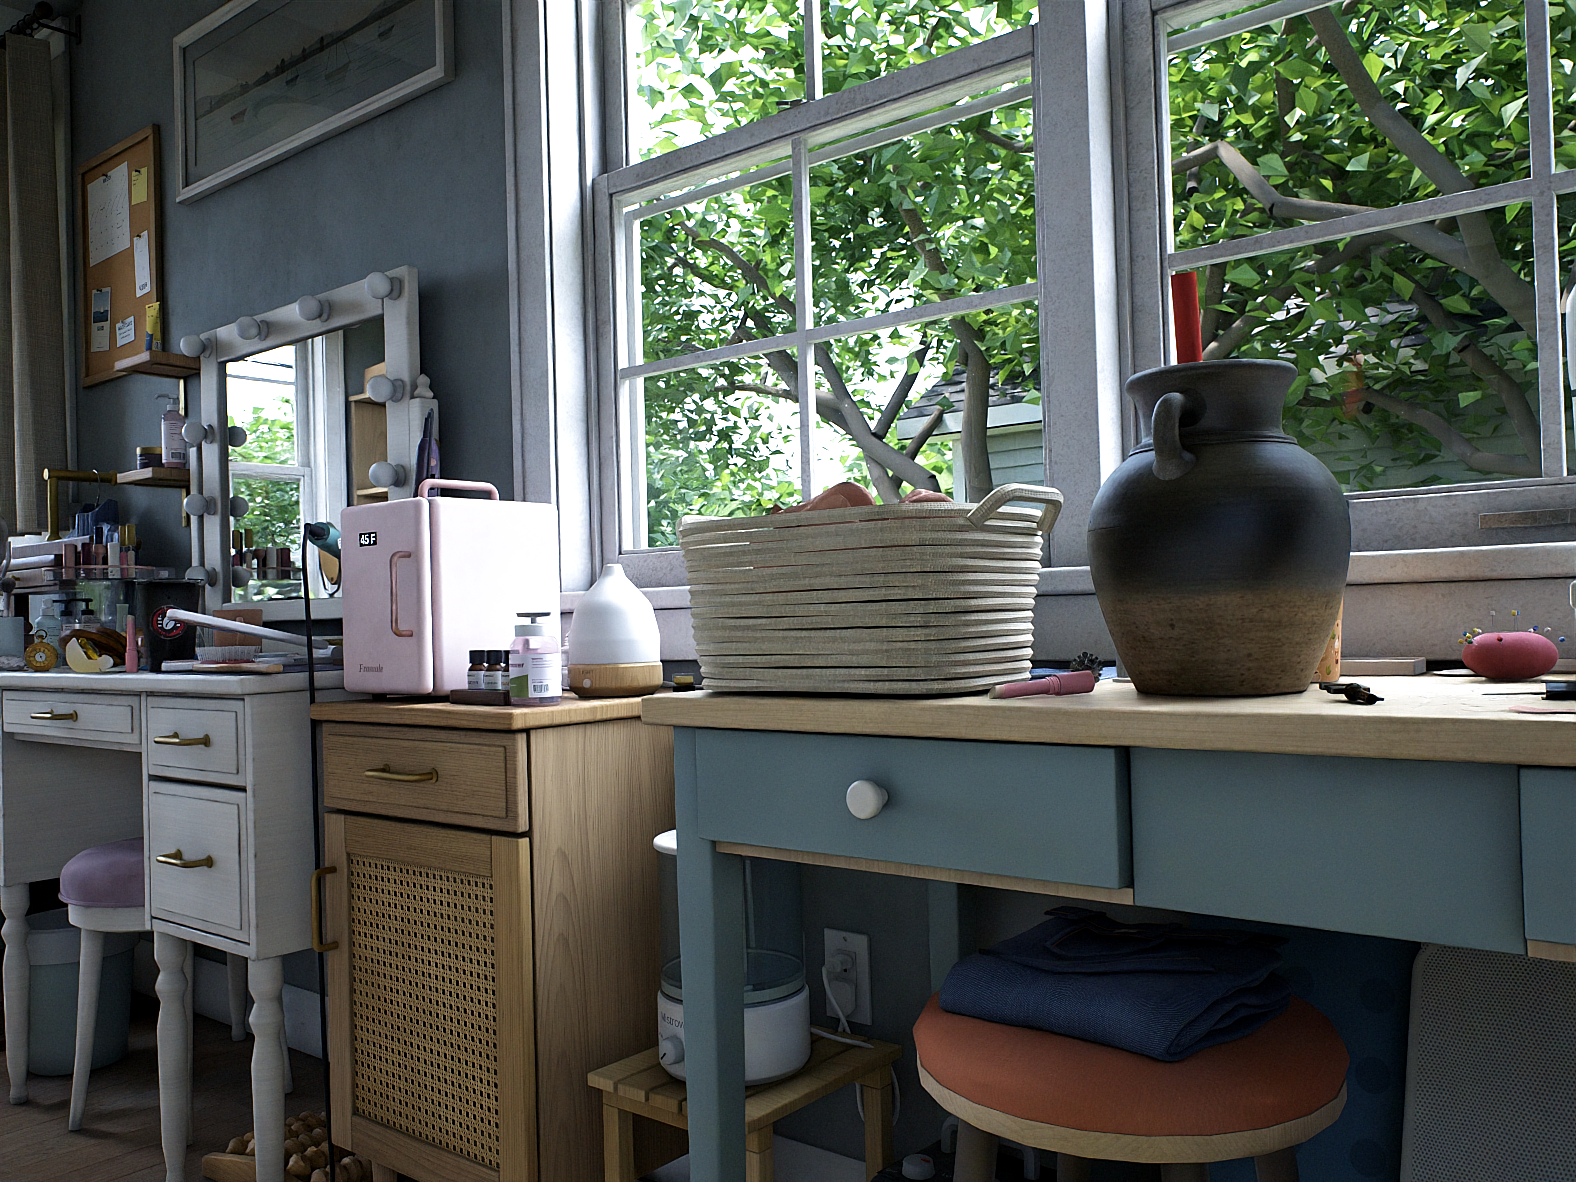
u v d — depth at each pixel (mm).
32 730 2139
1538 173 1231
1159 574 935
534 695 1490
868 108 1732
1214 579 916
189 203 2777
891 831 998
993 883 961
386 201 2307
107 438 3046
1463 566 1165
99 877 2024
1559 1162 1049
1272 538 908
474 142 2144
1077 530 1452
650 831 1608
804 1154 1692
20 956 2245
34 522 3062
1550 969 1100
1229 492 914
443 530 1639
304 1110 2173
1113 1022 922
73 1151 2027
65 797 2304
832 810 1035
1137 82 1481
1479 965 1133
